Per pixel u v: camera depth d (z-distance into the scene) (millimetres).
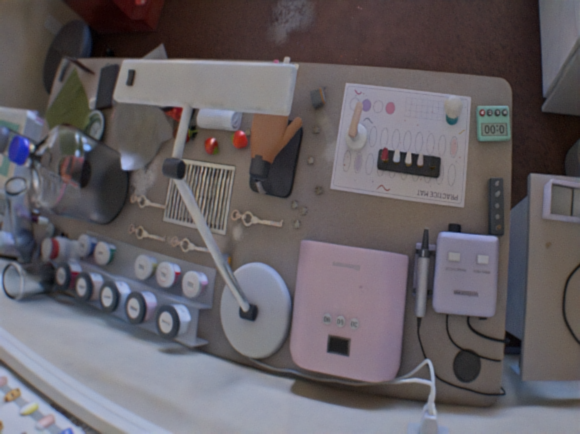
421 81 870
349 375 629
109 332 641
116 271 794
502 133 807
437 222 787
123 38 1911
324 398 641
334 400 640
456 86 861
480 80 861
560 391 802
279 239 798
